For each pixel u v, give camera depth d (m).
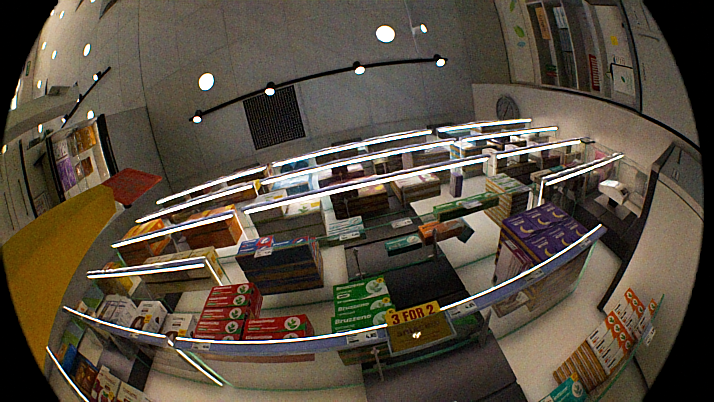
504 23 1.797
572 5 0.704
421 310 0.343
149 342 0.314
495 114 1.963
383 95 2.223
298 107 2.190
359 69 1.927
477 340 0.407
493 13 1.809
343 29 1.894
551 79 1.472
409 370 0.393
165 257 0.695
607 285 0.379
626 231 0.421
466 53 2.057
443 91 2.241
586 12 0.544
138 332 0.334
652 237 0.160
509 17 1.653
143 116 1.839
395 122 2.350
